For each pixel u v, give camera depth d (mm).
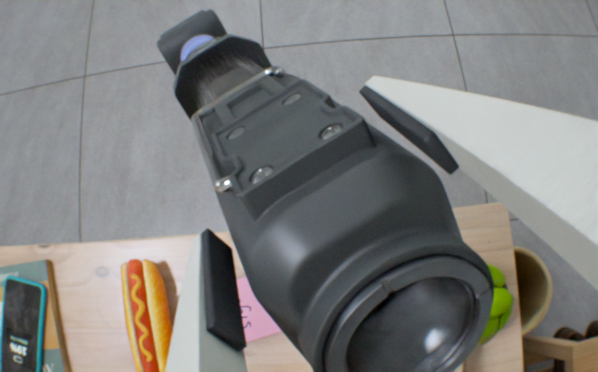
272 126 102
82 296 586
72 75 1470
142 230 1351
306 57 1453
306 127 94
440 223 84
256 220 85
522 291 1198
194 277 86
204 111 140
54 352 554
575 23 1470
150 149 1404
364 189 80
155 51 1476
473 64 1437
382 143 89
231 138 109
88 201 1374
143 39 1488
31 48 1504
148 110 1431
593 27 1467
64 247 601
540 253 1304
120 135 1417
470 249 82
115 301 584
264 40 1470
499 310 460
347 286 76
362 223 78
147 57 1472
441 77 1429
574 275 1284
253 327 565
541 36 1458
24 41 1513
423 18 1476
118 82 1456
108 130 1422
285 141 93
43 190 1386
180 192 1373
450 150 67
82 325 577
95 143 1414
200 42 302
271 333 563
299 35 1471
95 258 597
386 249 78
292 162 83
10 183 1395
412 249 77
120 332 575
